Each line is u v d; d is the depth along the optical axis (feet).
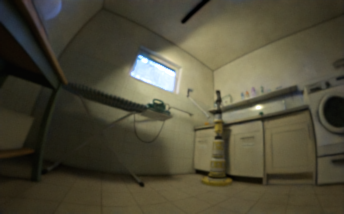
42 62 0.853
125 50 5.164
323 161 2.089
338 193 1.127
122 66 4.976
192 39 7.337
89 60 3.763
